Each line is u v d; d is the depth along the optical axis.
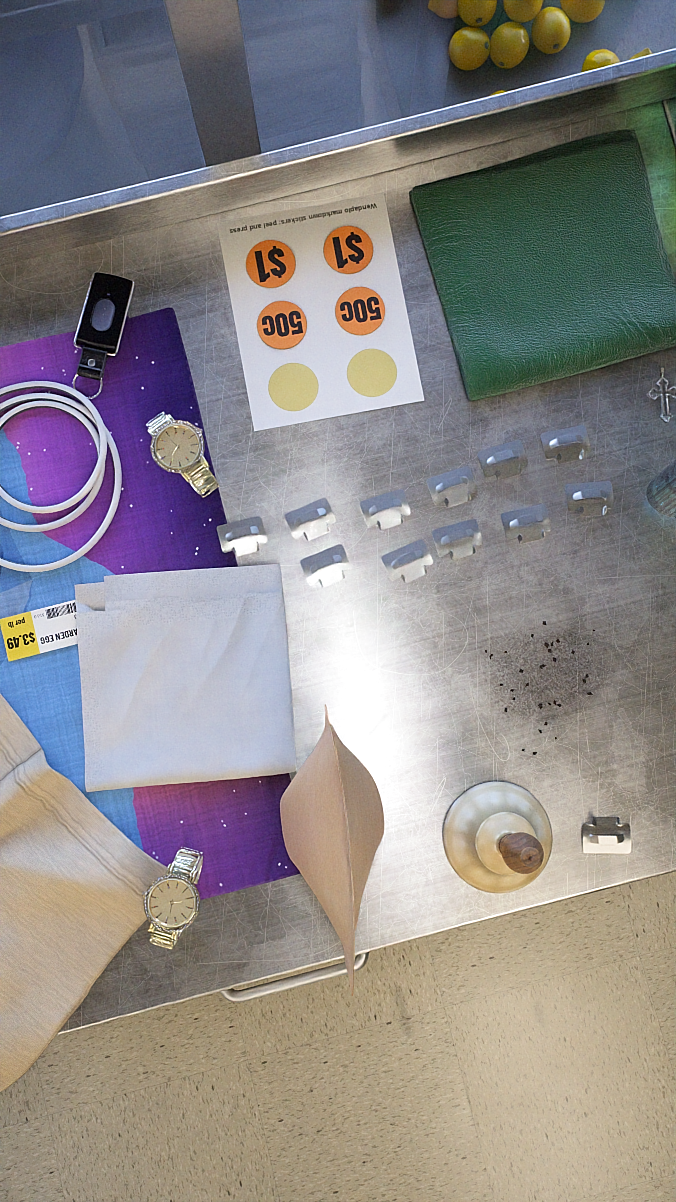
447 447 0.883
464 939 1.691
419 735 0.856
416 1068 1.669
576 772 0.852
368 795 0.766
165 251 0.905
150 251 0.905
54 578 0.872
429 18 1.874
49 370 0.892
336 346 0.893
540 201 0.900
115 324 0.884
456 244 0.897
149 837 0.847
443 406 0.888
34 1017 0.827
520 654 0.863
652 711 0.857
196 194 0.869
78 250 0.906
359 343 0.893
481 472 0.881
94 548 0.874
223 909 0.841
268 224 0.906
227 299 0.900
